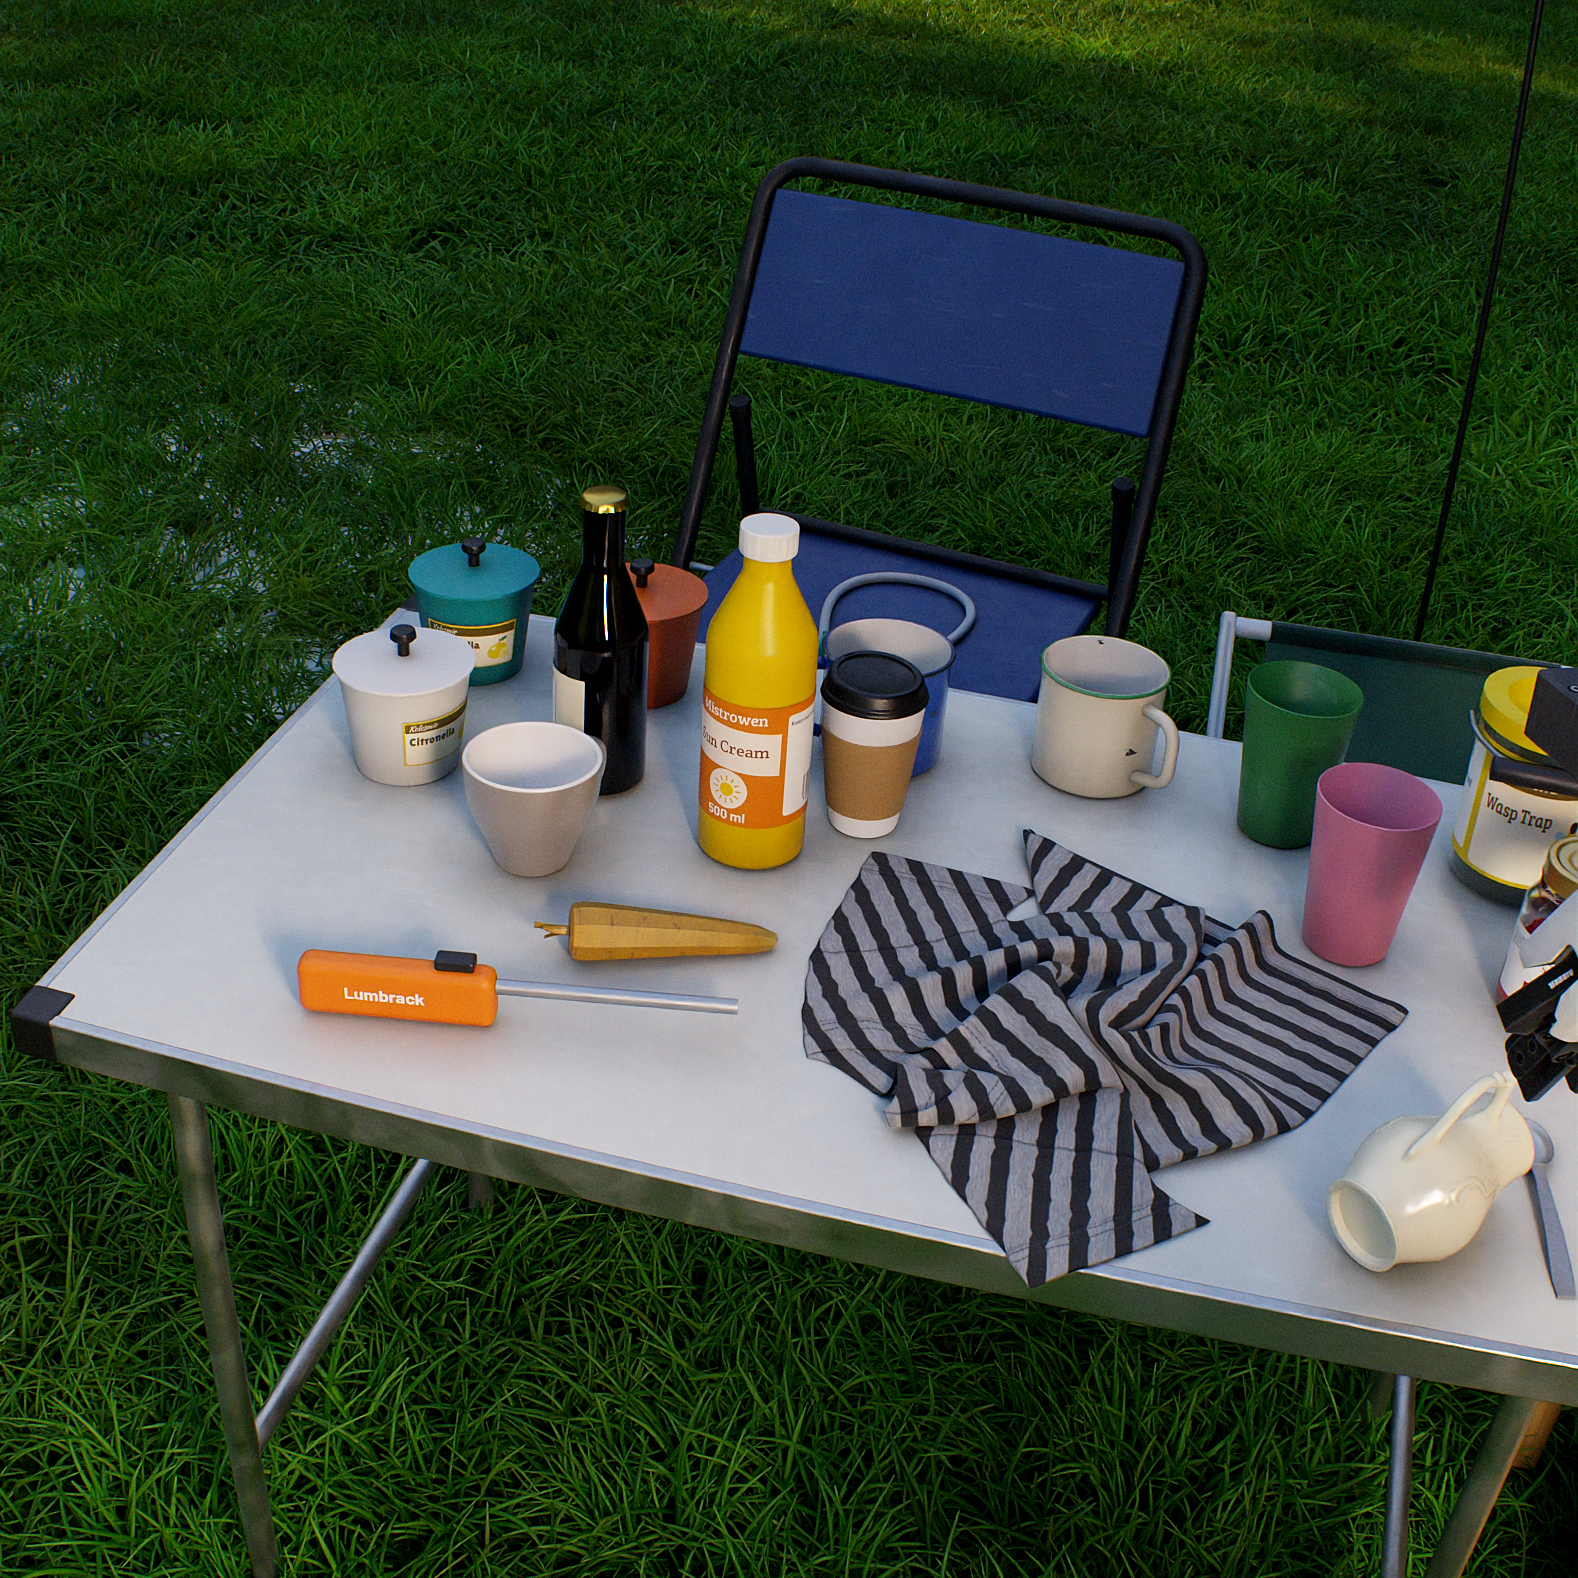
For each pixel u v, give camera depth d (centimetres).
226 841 124.3
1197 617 291.5
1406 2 856.4
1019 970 116.2
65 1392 153.8
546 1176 103.6
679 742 137.9
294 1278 168.2
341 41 607.2
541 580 285.8
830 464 317.7
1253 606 290.8
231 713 250.5
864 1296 170.3
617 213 421.7
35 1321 161.1
